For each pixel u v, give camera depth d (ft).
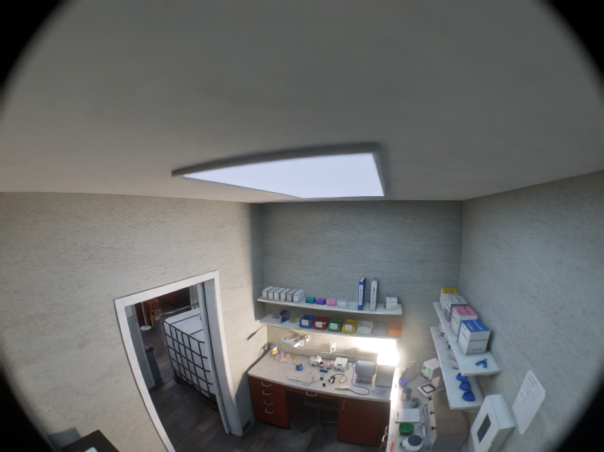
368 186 3.702
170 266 5.108
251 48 0.590
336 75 0.766
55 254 2.518
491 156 1.610
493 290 4.180
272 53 0.626
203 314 6.717
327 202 8.360
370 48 0.588
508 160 1.634
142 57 0.517
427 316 7.338
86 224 3.130
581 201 1.514
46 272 2.322
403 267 7.583
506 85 0.608
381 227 7.776
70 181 2.022
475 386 3.792
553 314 1.944
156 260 4.720
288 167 2.243
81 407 2.280
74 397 2.230
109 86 0.610
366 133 1.411
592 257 1.300
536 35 0.292
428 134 1.330
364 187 3.843
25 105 0.427
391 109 1.033
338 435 6.664
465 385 3.922
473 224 5.764
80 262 2.991
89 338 2.943
